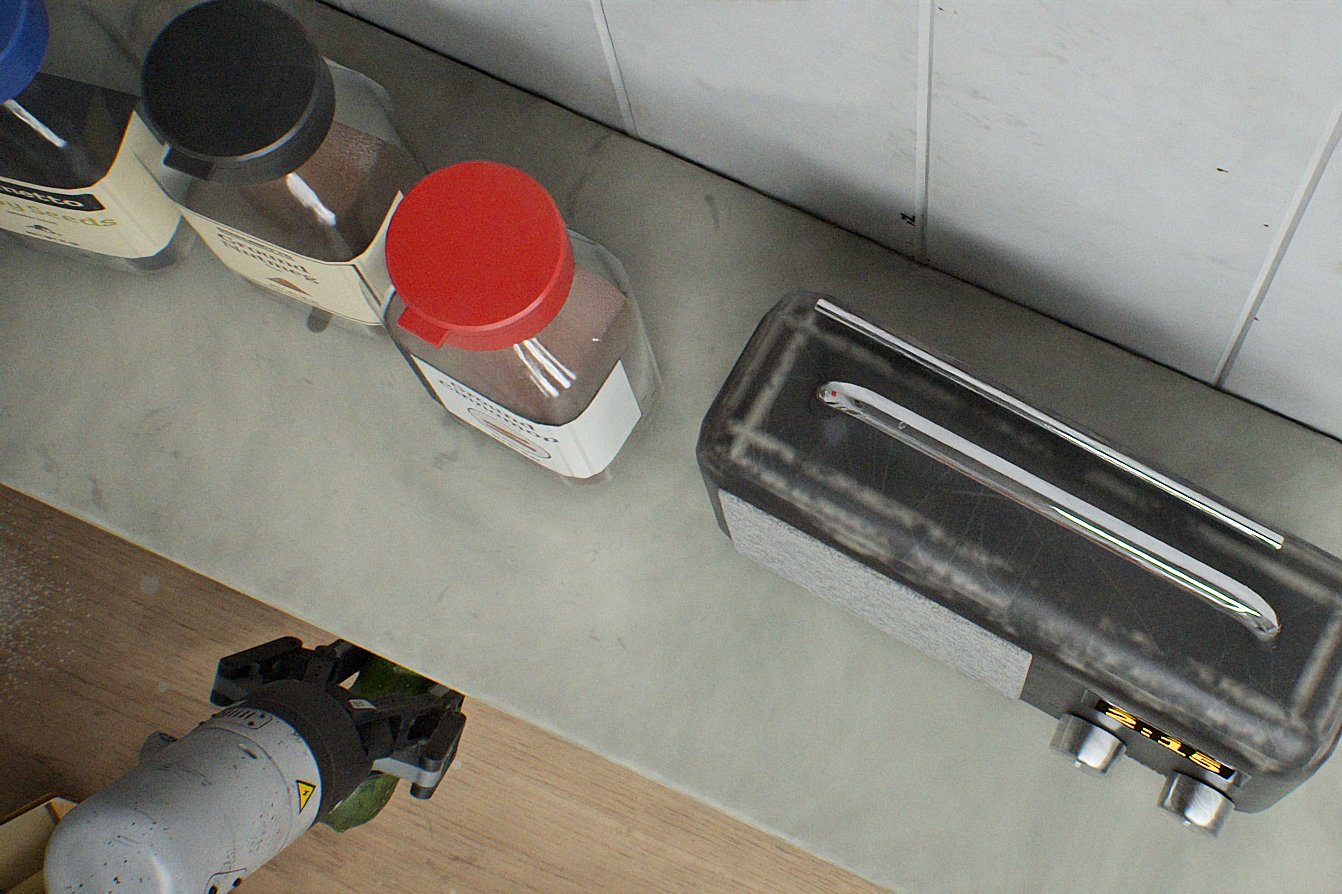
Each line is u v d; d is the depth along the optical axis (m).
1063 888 1.031
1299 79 0.777
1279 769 0.900
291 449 1.083
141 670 1.641
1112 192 0.935
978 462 0.885
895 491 0.918
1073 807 1.040
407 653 1.059
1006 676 0.976
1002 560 0.911
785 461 0.922
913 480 0.919
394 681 1.424
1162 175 0.898
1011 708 1.051
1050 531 0.914
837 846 1.036
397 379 1.092
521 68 1.109
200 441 1.084
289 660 1.406
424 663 1.058
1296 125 0.809
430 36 1.124
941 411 0.926
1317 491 1.076
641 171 1.117
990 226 1.030
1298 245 0.903
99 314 1.100
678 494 1.077
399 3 1.100
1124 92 0.845
